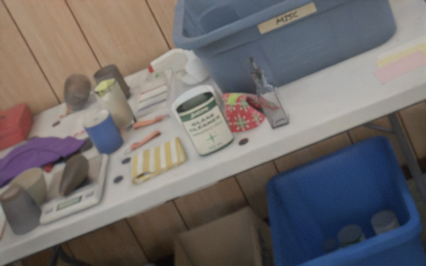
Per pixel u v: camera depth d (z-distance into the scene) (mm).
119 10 2846
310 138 2127
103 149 2433
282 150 2137
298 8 2261
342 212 2800
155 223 3115
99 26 2863
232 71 2333
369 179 2766
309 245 2822
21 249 2224
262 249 2616
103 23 2860
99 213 2191
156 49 2892
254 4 2632
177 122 2439
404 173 3046
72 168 2271
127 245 3144
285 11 2249
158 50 2894
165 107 2559
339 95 2191
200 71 2581
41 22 2857
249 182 3063
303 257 2679
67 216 2230
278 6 2245
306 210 2805
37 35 2872
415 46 2244
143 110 2600
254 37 2290
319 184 2774
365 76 2221
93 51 2894
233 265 2842
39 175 2389
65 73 2918
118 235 3130
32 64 2906
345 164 2753
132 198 2179
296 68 2338
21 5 2837
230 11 2644
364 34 2305
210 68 2351
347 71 2284
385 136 3008
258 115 2229
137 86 2782
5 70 2912
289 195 2786
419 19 2373
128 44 2886
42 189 2336
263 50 2313
